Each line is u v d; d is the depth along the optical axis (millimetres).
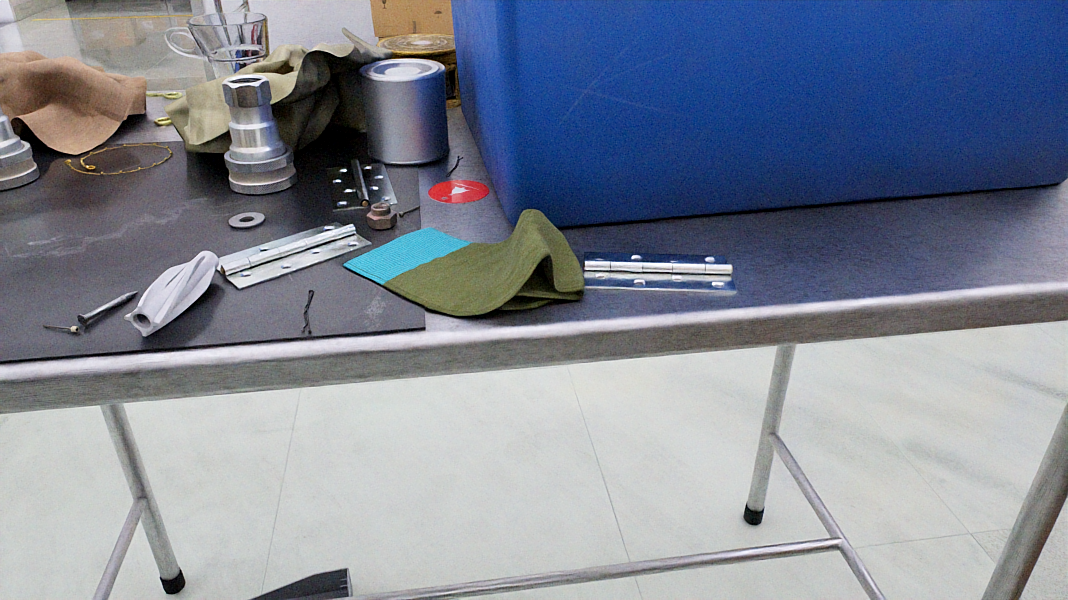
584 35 484
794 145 558
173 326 439
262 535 1316
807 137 556
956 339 1852
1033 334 1871
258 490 1411
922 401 1639
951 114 571
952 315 479
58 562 1266
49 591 1215
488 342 438
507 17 471
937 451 1500
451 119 797
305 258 510
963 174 603
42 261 511
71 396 415
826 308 464
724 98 527
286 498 1393
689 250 528
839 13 511
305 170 661
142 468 1098
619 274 493
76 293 473
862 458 1483
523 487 1417
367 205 587
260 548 1291
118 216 576
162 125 780
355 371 434
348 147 714
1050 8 540
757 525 1334
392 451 1504
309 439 1535
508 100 501
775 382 1189
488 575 1242
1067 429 633
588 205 550
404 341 432
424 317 447
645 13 484
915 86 552
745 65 517
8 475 1446
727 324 457
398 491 1408
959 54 545
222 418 1594
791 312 461
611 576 993
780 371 1175
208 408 1623
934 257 518
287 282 485
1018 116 584
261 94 588
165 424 1577
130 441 1067
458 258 512
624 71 502
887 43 529
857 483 1424
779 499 1388
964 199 607
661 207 563
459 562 1265
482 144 654
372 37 3414
